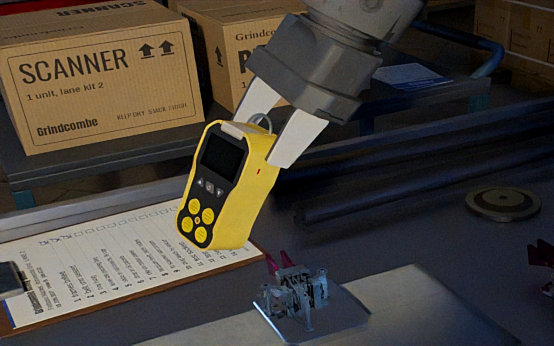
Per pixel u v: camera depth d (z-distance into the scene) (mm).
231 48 1249
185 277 876
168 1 3470
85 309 827
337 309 779
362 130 1862
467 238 926
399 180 1006
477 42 1479
